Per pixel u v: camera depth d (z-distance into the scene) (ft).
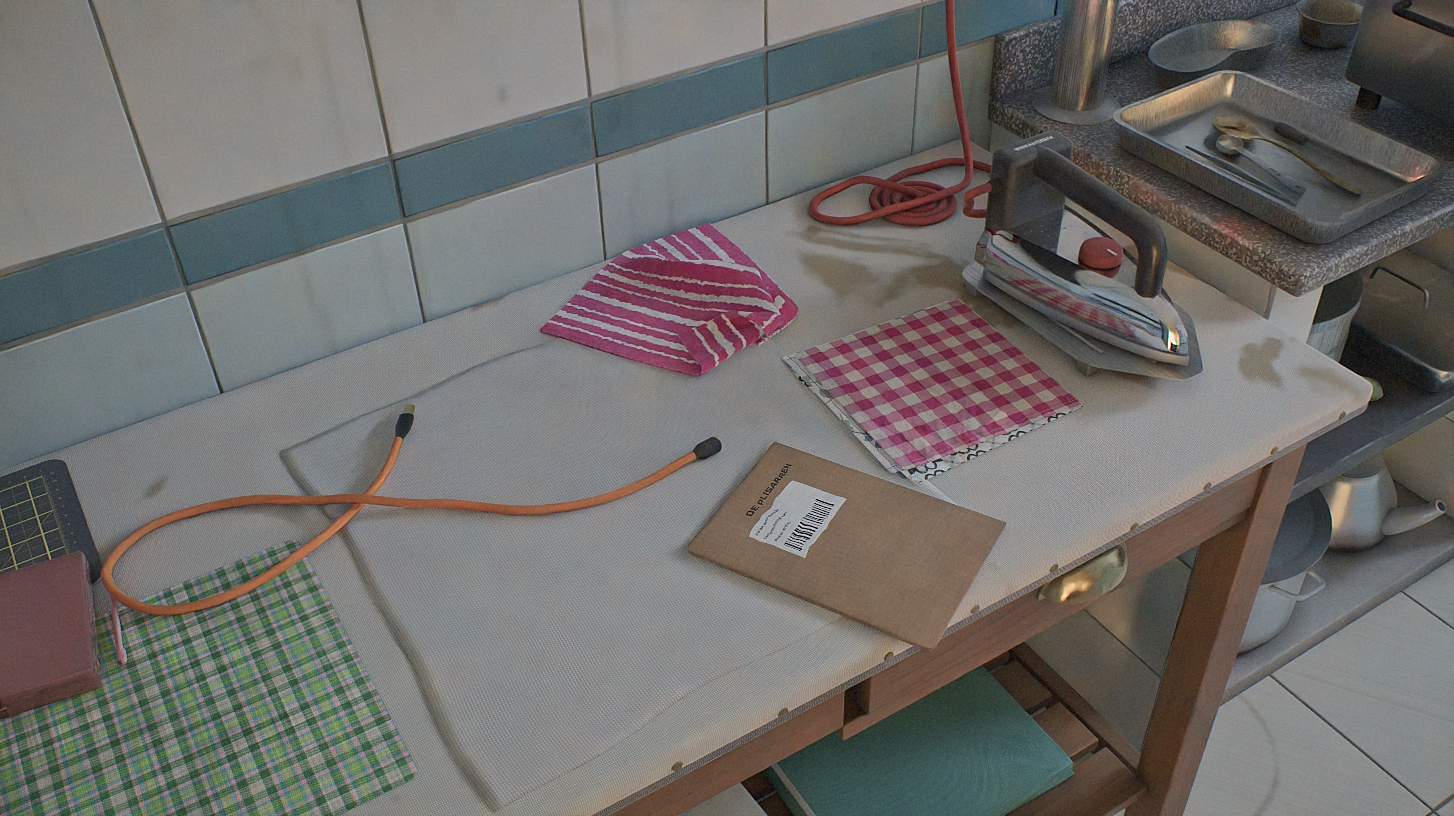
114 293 3.677
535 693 3.068
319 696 3.074
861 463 3.662
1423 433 6.924
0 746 2.983
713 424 3.811
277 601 3.313
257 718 3.029
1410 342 5.757
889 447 3.689
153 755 2.954
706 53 4.314
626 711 3.020
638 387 3.955
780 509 3.507
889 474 3.623
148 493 3.650
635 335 4.149
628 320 4.214
